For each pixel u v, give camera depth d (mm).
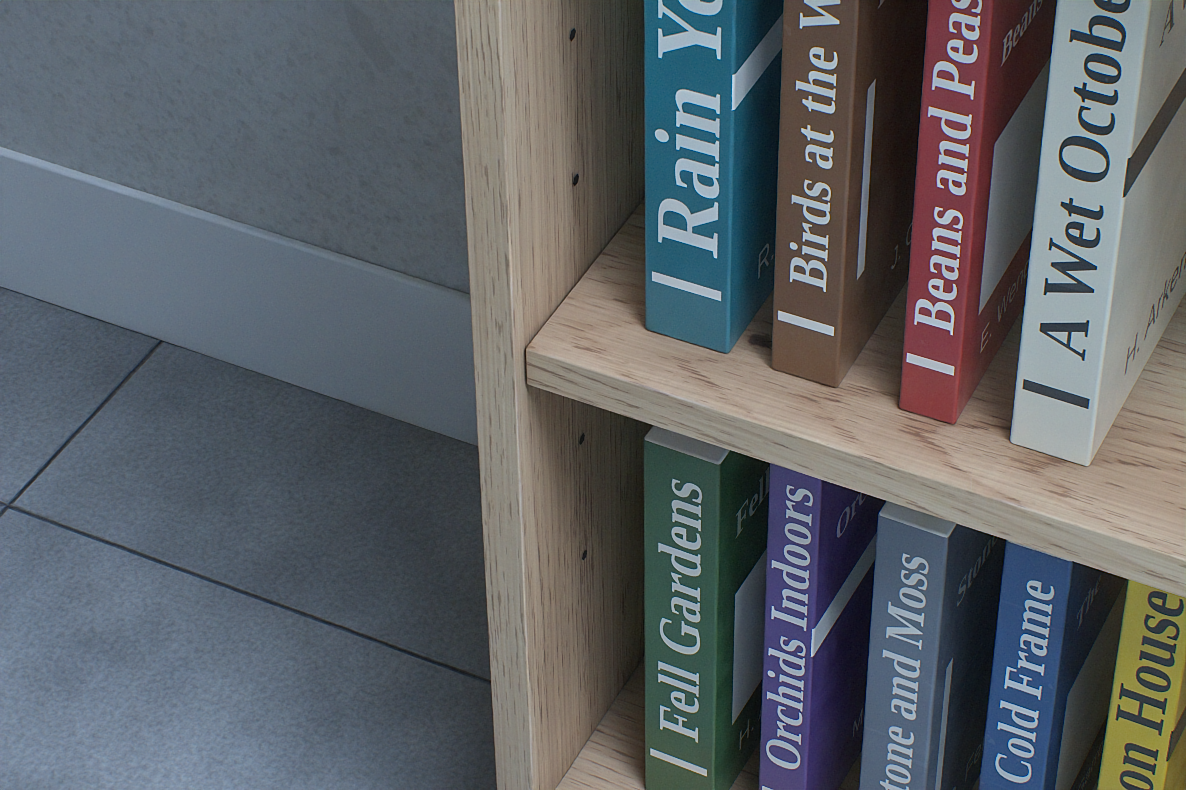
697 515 1135
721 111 1005
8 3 1517
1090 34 916
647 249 1060
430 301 1498
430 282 1497
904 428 1044
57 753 1396
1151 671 1073
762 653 1239
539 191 1052
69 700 1421
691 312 1070
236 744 1398
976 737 1230
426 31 1393
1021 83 990
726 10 977
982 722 1232
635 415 1075
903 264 1092
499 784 1243
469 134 1018
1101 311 981
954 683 1162
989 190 992
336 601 1468
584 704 1263
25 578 1484
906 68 1022
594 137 1084
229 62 1468
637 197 1142
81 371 1602
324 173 1486
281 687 1425
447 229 1469
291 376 1586
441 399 1541
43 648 1447
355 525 1509
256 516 1515
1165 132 976
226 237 1541
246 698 1420
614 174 1113
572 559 1196
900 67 1015
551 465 1143
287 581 1479
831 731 1215
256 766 1388
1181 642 1057
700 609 1168
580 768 1267
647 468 1132
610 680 1285
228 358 1601
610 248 1123
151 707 1417
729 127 1008
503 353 1078
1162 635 1060
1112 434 1040
